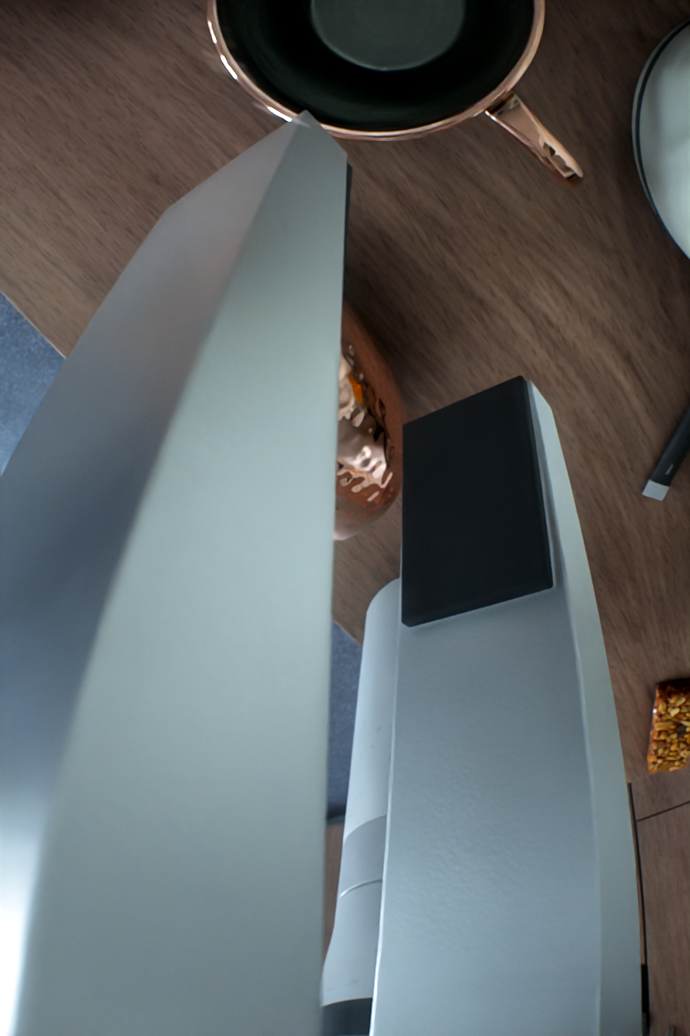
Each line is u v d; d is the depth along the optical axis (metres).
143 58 0.227
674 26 0.196
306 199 0.056
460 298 0.286
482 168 0.250
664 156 0.192
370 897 0.252
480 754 0.075
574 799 0.066
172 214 0.071
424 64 0.223
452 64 0.216
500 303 0.285
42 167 0.258
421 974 0.065
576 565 0.084
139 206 0.270
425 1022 0.061
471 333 0.295
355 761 0.323
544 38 0.211
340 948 0.248
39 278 0.293
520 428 0.091
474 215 0.262
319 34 0.219
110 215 0.273
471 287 0.282
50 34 0.217
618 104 0.224
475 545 0.087
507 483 0.088
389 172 0.255
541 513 0.083
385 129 0.163
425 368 0.308
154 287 0.054
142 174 0.261
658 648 0.408
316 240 0.055
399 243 0.273
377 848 0.268
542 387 0.308
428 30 0.214
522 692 0.076
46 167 0.258
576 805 0.065
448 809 0.074
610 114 0.227
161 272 0.056
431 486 0.096
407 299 0.288
